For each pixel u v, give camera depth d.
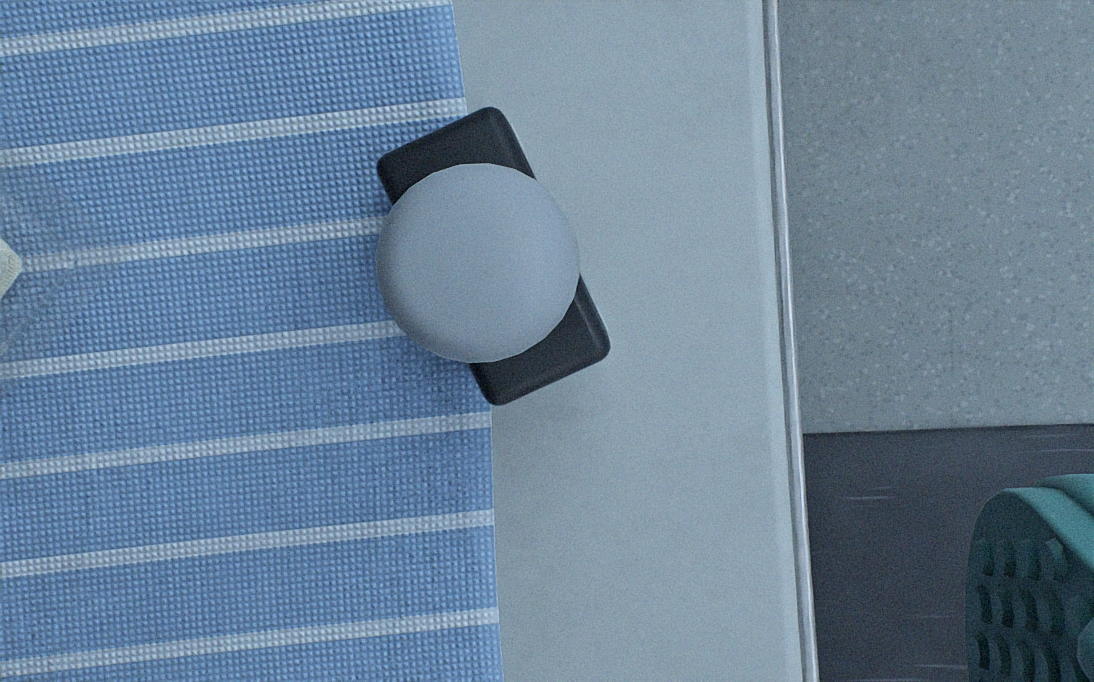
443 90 0.277
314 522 0.290
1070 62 1.155
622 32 0.274
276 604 0.293
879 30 1.166
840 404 1.204
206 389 0.289
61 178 0.287
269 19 0.279
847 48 1.170
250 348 0.287
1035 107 1.161
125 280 0.289
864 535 1.202
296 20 0.278
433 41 0.276
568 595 0.288
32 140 0.287
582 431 0.284
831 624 1.213
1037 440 1.178
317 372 0.286
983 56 1.161
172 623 0.296
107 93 0.284
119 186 0.286
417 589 0.289
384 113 0.279
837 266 1.191
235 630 0.295
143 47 0.282
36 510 0.296
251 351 0.288
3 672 0.301
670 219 0.277
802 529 0.283
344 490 0.289
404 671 0.291
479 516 0.286
